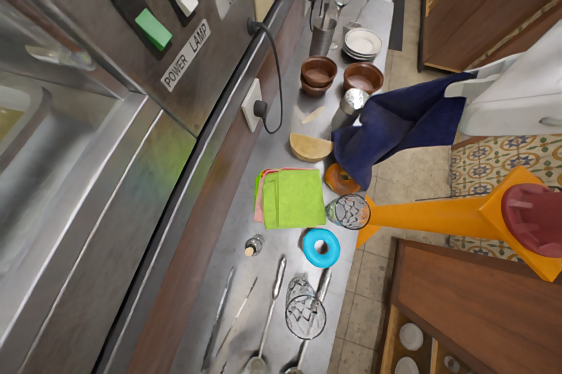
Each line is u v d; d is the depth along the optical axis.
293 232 0.328
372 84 0.414
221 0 0.137
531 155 0.806
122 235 0.117
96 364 0.132
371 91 0.372
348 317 1.018
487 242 0.890
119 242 0.116
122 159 0.102
